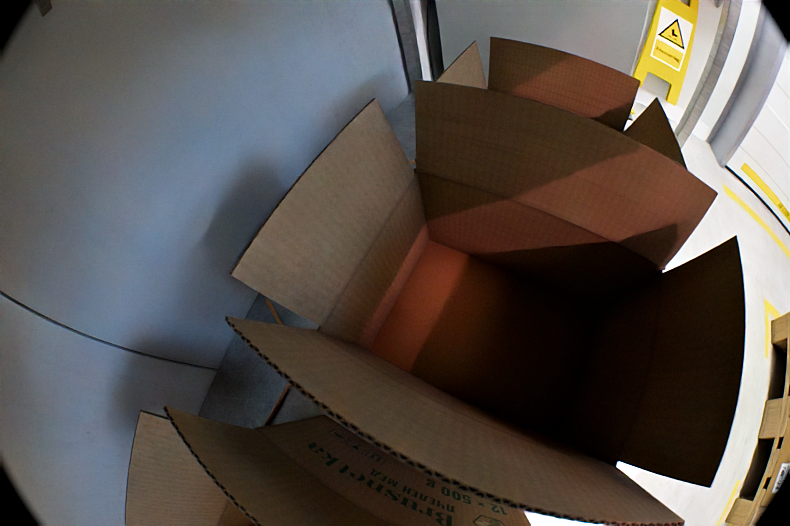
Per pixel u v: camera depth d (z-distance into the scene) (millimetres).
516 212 241
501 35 465
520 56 333
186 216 270
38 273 78
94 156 125
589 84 298
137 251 214
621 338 203
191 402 335
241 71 249
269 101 315
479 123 194
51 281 97
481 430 136
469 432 126
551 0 308
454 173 245
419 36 557
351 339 282
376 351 343
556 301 319
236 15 190
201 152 257
